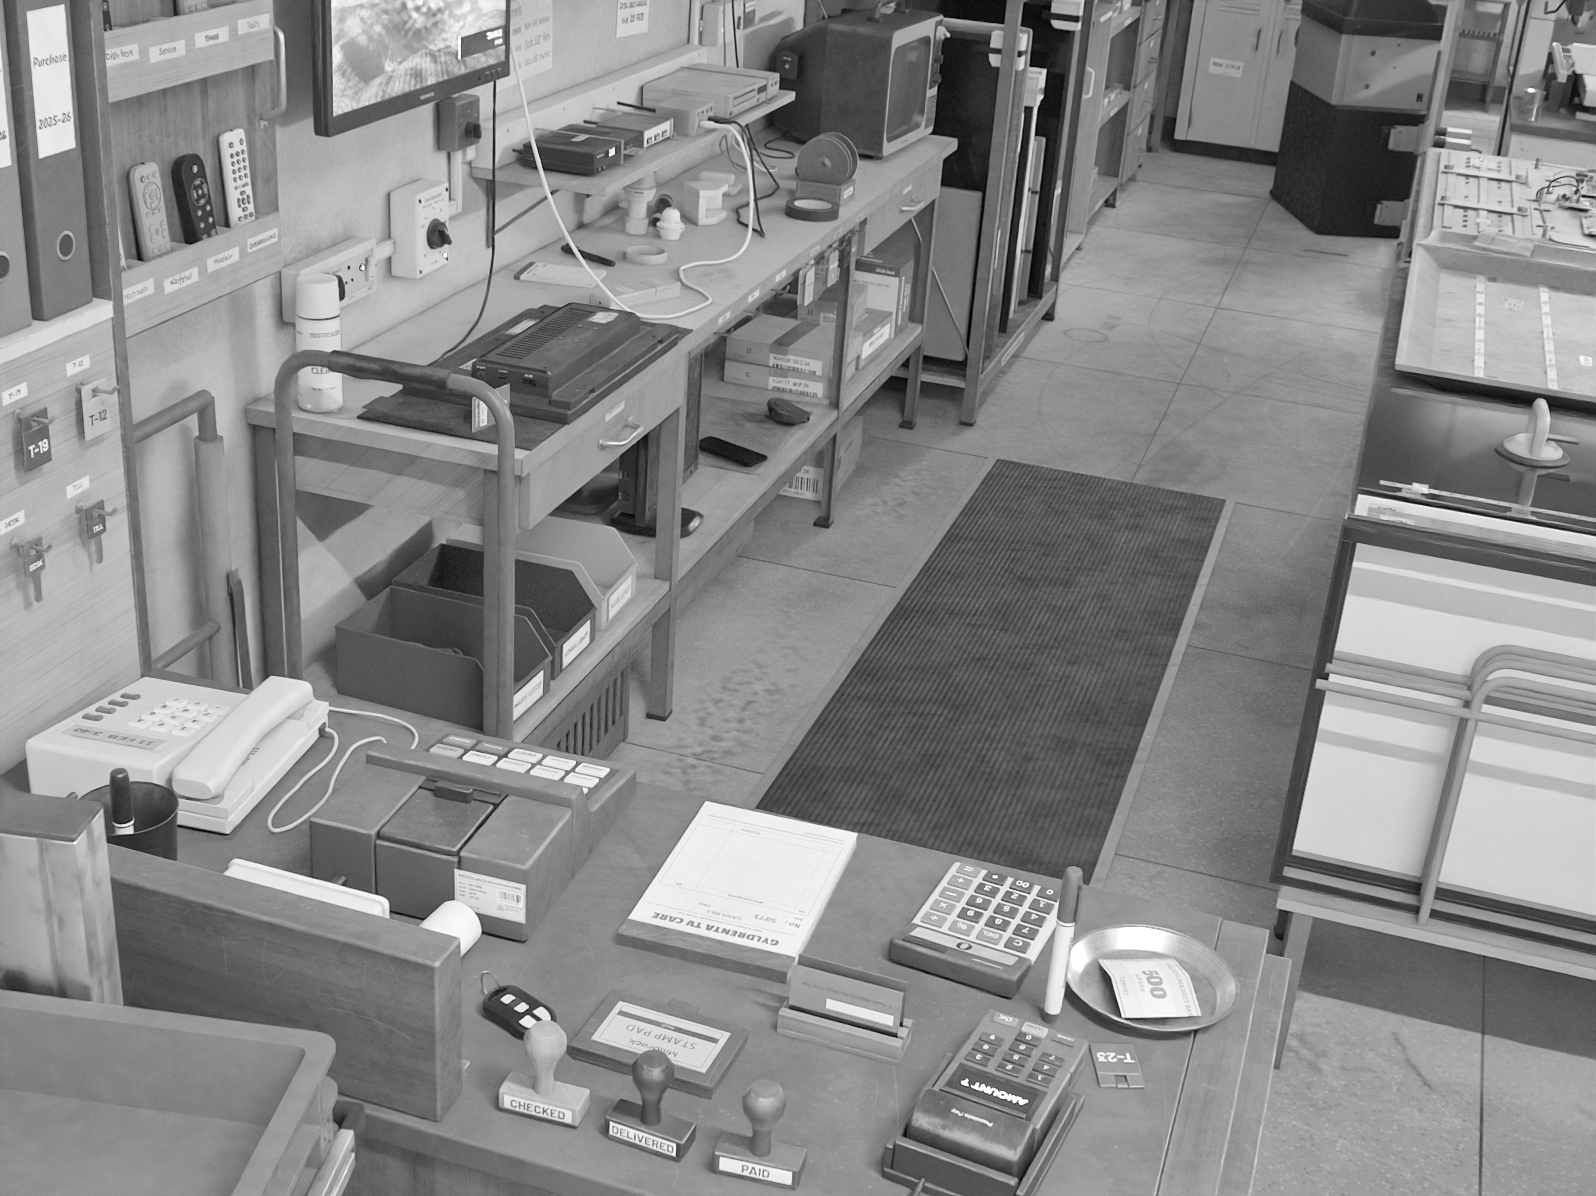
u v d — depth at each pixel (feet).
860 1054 4.731
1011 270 18.789
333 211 10.031
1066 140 21.846
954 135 17.067
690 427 12.834
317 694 10.374
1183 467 17.238
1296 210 26.273
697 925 5.123
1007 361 19.643
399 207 10.525
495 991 4.792
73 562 5.744
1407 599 9.007
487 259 11.862
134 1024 3.758
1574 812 9.121
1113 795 11.937
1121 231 24.896
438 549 11.237
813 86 15.469
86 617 5.858
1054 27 19.081
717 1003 4.884
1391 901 9.179
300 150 9.614
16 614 5.534
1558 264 13.653
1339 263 24.231
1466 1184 8.933
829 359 15.089
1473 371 11.536
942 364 17.918
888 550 15.114
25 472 5.363
